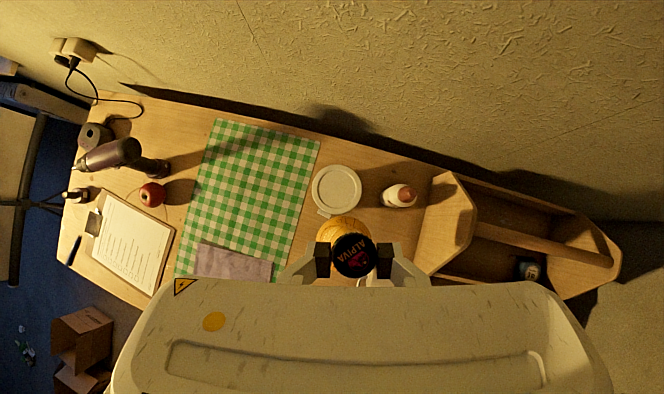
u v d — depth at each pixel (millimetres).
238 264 613
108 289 638
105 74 661
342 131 719
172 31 368
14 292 1529
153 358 80
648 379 343
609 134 269
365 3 237
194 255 624
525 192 709
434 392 70
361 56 341
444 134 519
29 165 916
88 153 435
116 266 635
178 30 363
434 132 527
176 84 647
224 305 106
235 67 474
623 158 301
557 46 189
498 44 226
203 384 73
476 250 574
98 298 1457
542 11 162
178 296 110
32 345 1490
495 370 72
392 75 366
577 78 213
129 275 631
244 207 622
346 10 256
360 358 82
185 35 377
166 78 612
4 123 749
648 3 97
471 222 362
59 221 1513
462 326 88
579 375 56
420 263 537
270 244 613
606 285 584
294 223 613
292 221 613
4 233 843
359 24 274
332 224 230
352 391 73
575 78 215
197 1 282
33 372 1480
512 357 75
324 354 84
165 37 392
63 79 804
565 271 472
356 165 612
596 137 292
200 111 645
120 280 637
